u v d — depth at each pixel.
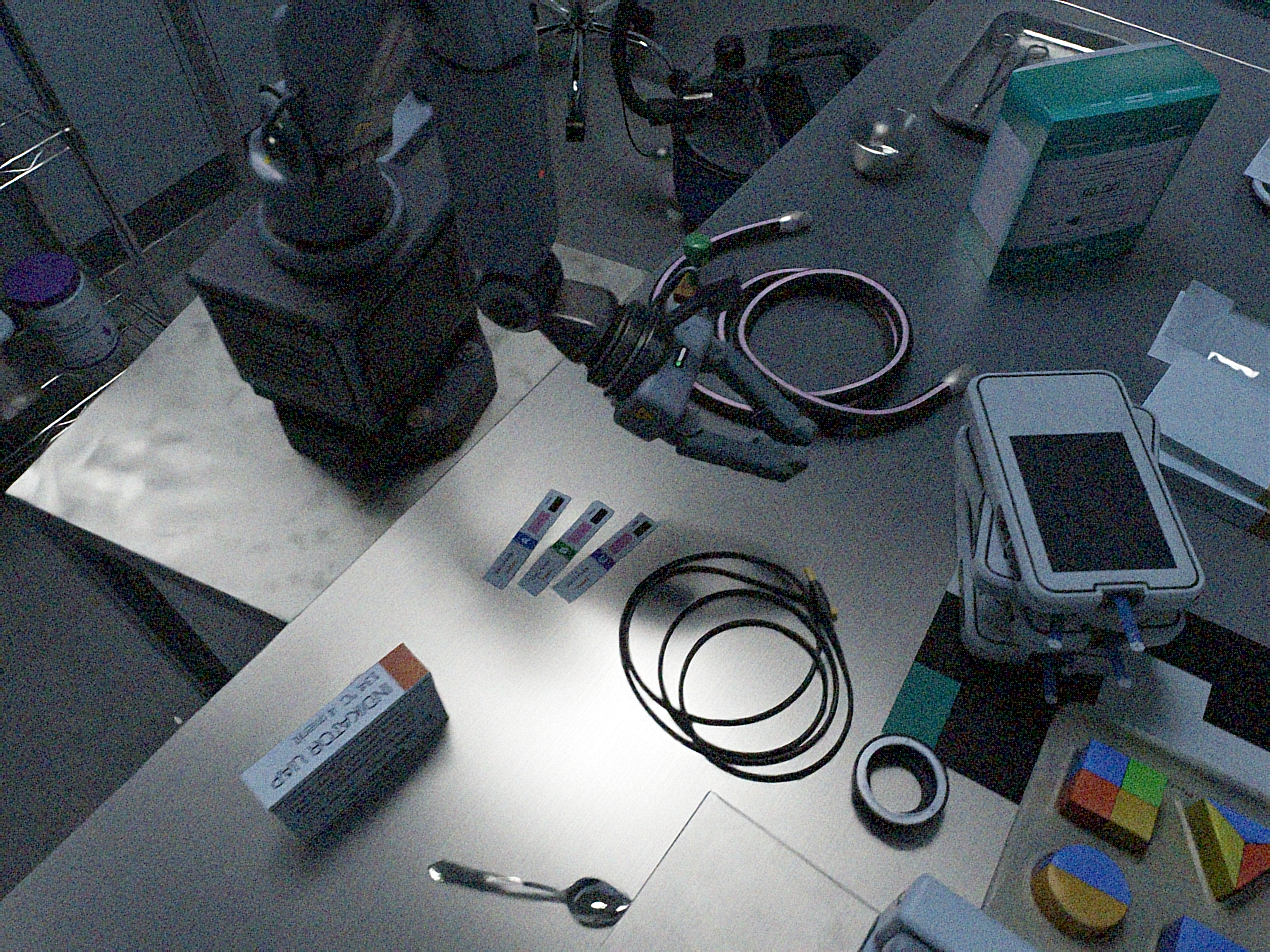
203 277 0.822
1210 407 0.800
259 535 0.927
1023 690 0.709
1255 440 0.781
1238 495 0.771
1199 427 0.789
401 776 0.677
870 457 0.829
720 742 0.689
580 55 2.453
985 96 1.104
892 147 1.062
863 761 0.658
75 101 1.841
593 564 0.771
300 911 0.628
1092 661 0.695
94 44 1.817
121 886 0.638
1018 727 0.693
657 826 0.657
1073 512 0.643
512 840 0.652
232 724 0.699
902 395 0.868
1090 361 0.889
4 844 1.505
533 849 0.649
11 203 1.839
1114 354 0.893
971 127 1.060
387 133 0.717
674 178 2.171
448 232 0.888
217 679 1.360
